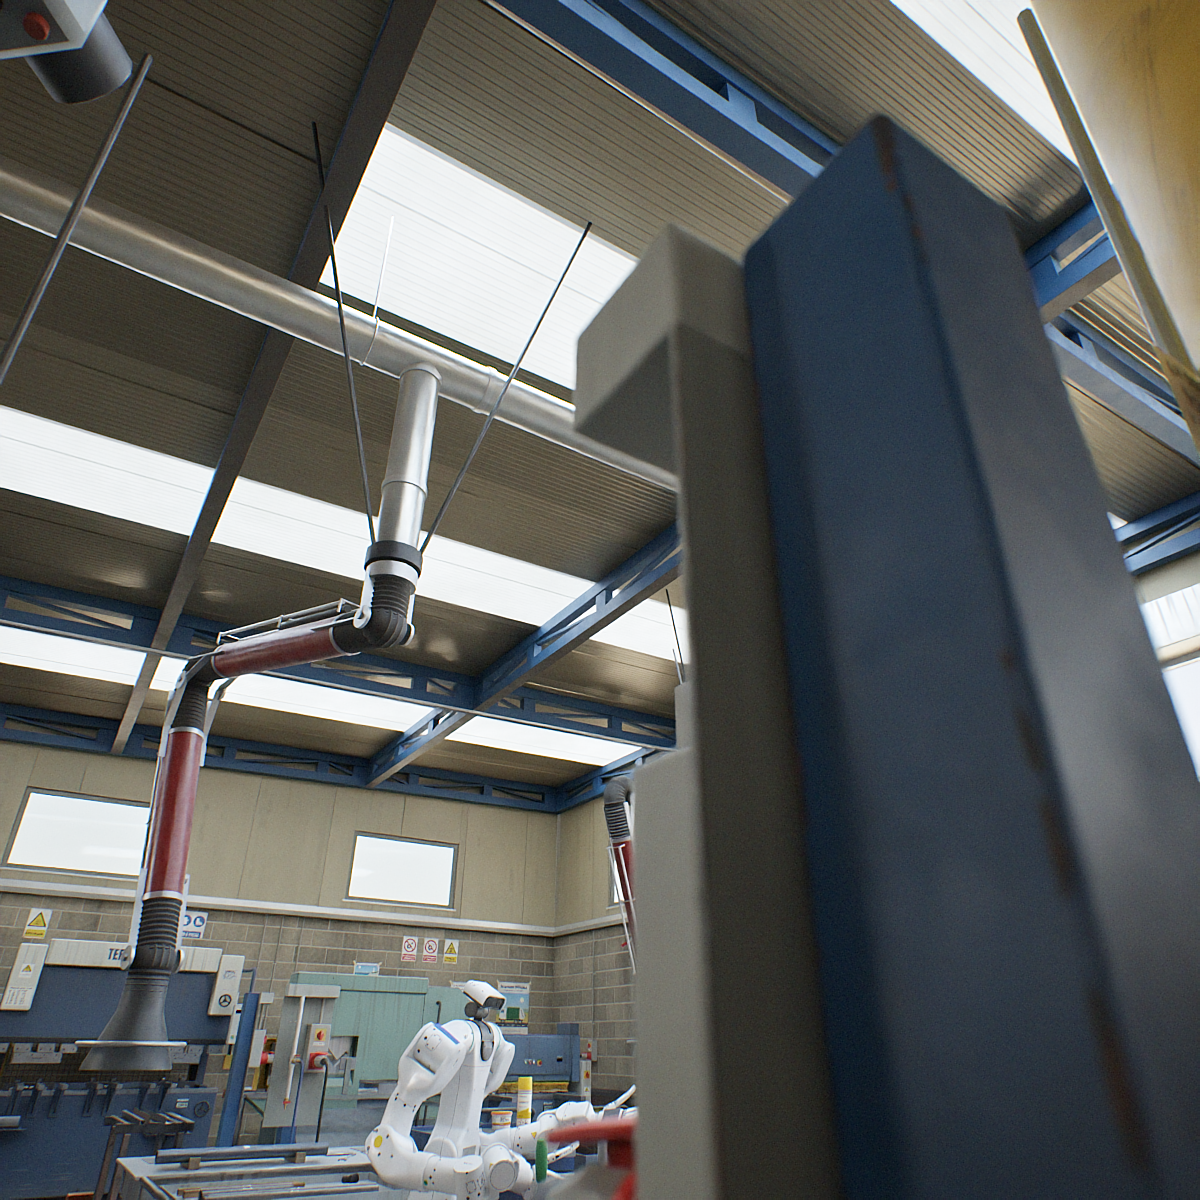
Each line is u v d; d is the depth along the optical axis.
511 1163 2.169
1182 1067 0.186
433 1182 2.167
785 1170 0.222
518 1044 9.156
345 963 10.588
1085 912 0.193
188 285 3.211
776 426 0.342
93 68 1.420
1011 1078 0.196
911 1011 0.222
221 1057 9.479
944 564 0.251
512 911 12.123
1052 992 0.193
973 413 0.268
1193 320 0.705
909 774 0.242
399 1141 2.287
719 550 0.311
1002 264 0.345
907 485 0.273
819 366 0.329
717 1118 0.218
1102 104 0.831
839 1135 0.231
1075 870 0.198
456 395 3.741
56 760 9.786
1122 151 0.800
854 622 0.277
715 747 0.270
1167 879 0.216
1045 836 0.204
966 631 0.239
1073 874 0.197
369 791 11.679
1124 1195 0.171
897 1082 0.220
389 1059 6.372
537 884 12.511
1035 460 0.280
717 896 0.246
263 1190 2.948
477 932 11.684
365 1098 5.984
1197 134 0.696
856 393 0.306
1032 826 0.207
